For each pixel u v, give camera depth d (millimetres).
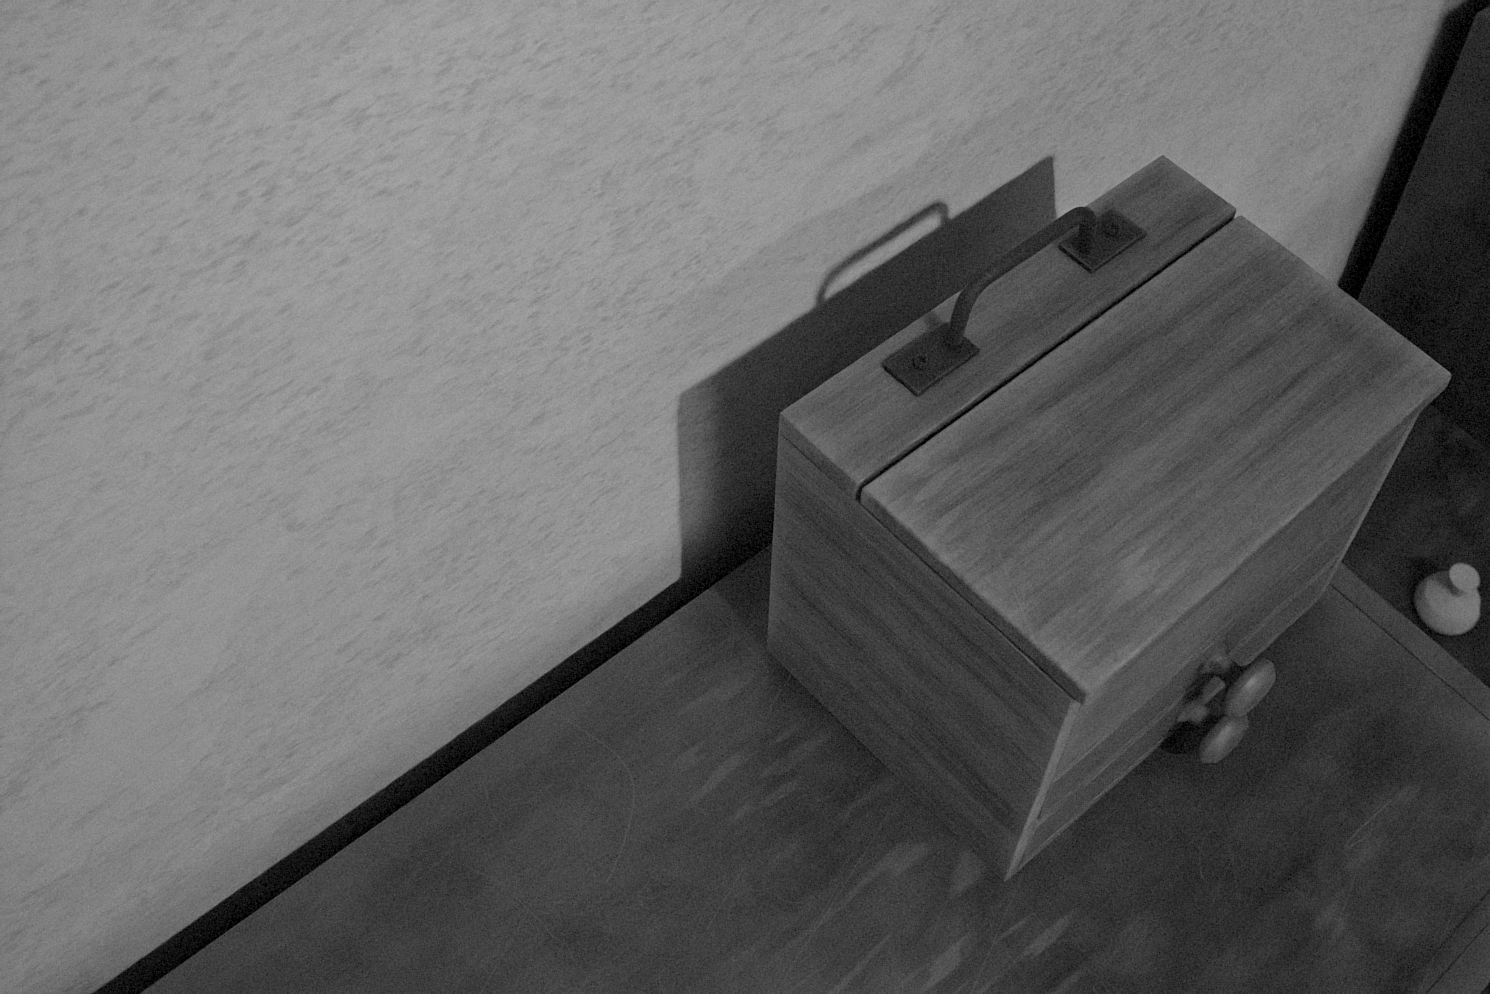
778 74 741
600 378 805
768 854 872
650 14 657
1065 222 785
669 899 856
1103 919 855
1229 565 728
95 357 574
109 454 609
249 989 821
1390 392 785
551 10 618
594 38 645
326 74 564
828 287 896
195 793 795
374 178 613
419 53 587
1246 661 932
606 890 858
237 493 675
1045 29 872
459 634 869
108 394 589
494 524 824
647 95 690
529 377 764
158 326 586
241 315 612
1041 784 771
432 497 773
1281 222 1320
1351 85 1232
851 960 840
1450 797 896
